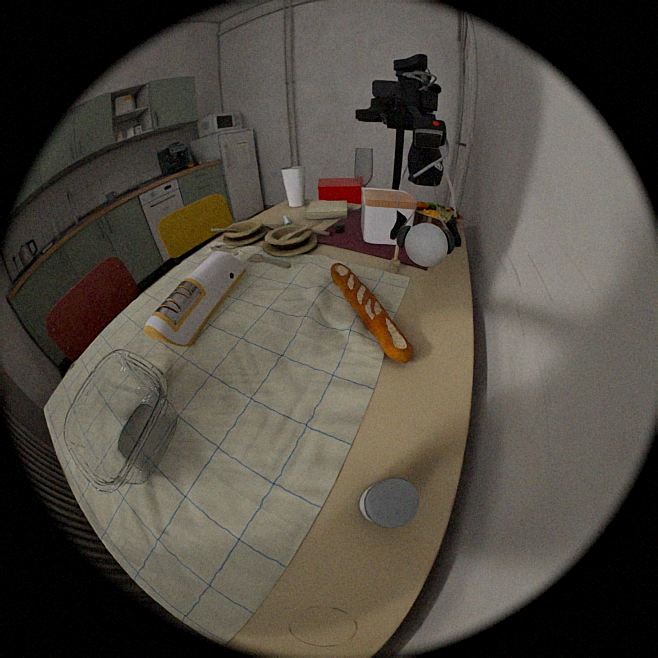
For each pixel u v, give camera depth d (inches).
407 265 18.78
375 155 79.34
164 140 63.29
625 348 2.49
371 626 3.15
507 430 7.77
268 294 16.20
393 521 4.82
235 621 2.90
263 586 4.56
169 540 5.24
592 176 3.38
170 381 11.05
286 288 16.63
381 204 18.10
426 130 9.82
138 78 30.26
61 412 8.15
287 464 8.40
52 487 7.89
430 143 10.82
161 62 32.41
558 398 5.12
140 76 30.20
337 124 74.50
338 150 83.29
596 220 3.78
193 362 12.03
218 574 4.63
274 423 9.71
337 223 23.15
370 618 3.49
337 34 40.73
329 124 75.51
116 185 54.08
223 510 6.76
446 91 48.34
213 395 10.62
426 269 18.17
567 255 5.91
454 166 65.92
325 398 10.62
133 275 62.03
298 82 63.25
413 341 12.96
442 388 10.73
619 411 2.19
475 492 7.79
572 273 5.55
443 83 46.24
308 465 8.39
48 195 26.35
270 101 73.09
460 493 9.12
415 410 10.01
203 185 76.24
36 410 15.24
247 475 7.96
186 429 9.20
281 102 72.55
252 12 28.92
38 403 16.42
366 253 20.07
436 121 9.44
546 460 4.44
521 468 5.55
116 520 4.95
